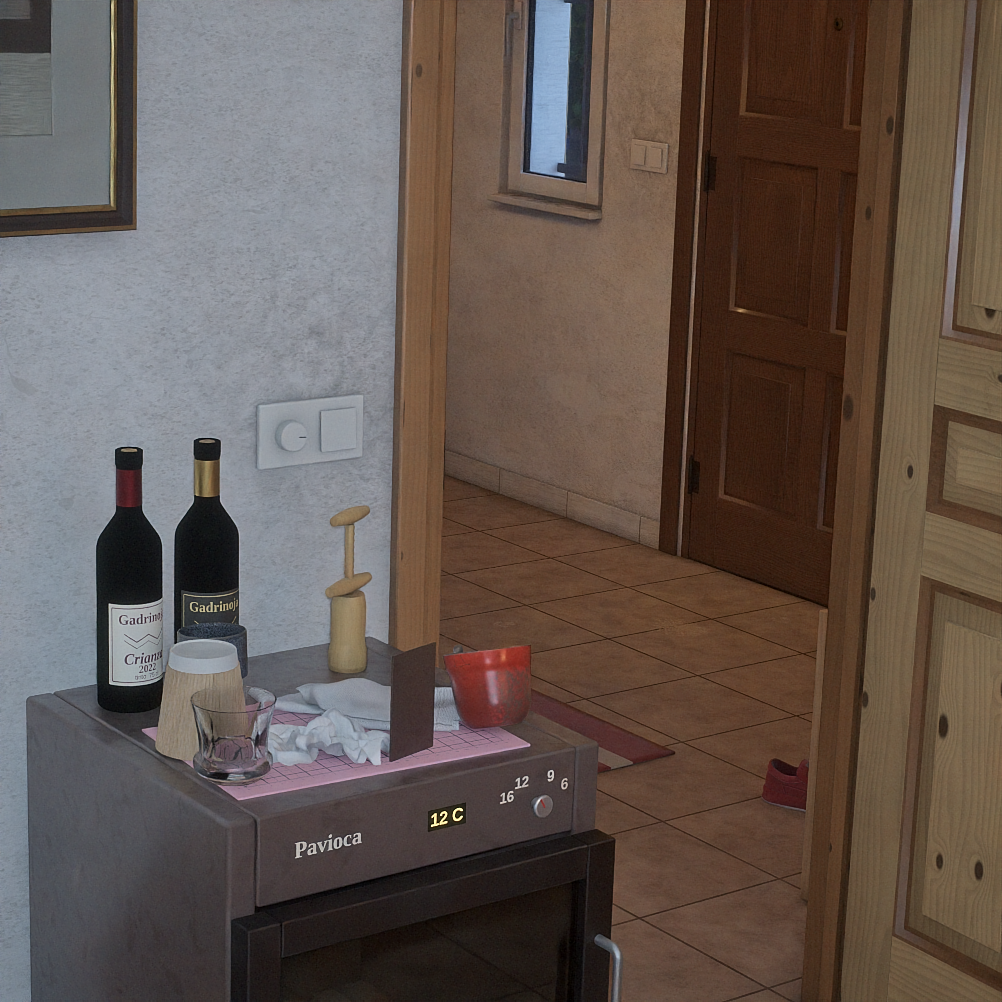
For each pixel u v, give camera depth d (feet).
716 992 13.065
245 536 9.726
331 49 9.475
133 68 8.824
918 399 11.545
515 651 8.674
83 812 8.745
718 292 21.147
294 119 9.443
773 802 15.863
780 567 20.913
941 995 11.871
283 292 9.585
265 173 9.417
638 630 19.674
